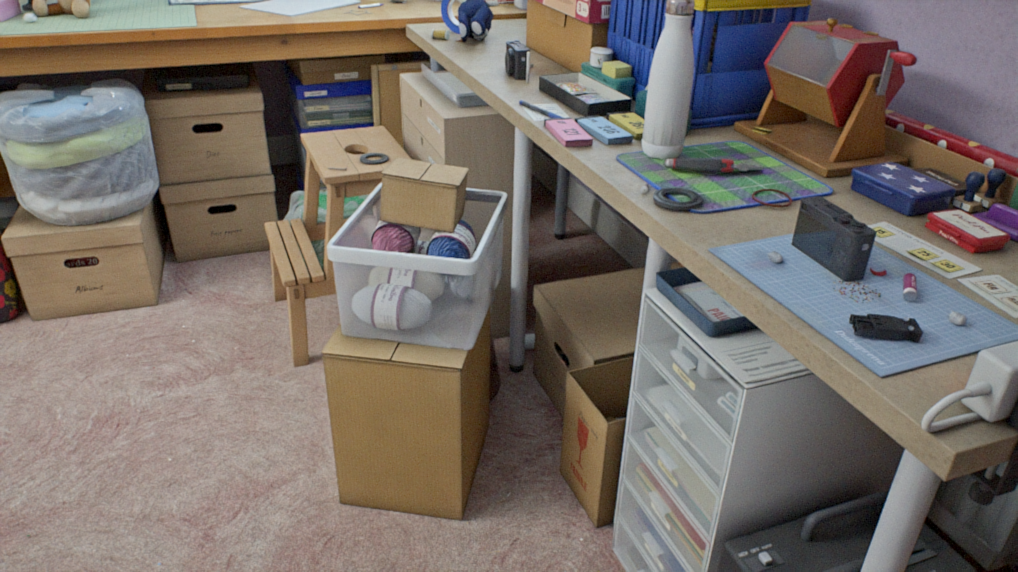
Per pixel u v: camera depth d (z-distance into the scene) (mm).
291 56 2215
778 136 1384
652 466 1293
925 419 694
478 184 1897
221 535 1515
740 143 1382
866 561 882
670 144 1274
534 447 1760
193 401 1875
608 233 2667
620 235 2587
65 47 2005
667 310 1166
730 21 1377
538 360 1946
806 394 1057
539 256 2586
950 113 1361
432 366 1384
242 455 1714
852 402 789
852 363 797
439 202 1491
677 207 1116
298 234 2121
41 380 1933
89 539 1499
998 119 1279
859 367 791
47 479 1636
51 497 1592
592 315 1761
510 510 1590
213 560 1462
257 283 2383
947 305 898
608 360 1622
